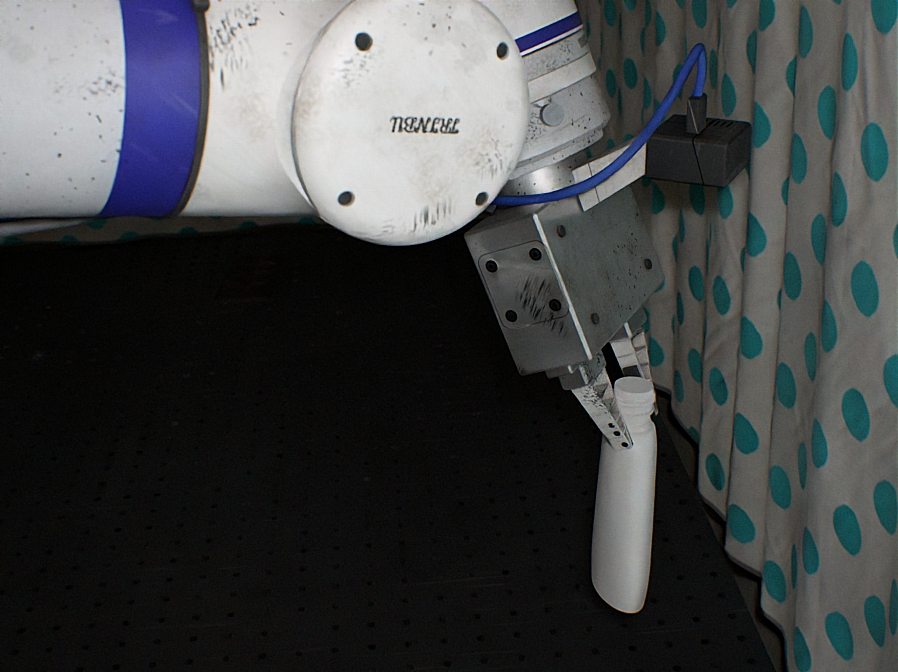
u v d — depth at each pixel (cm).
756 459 94.6
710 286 100.5
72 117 44.3
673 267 119.1
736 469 96.8
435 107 49.5
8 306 151.8
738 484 97.0
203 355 137.3
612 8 137.3
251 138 47.6
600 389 72.5
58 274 160.0
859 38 67.4
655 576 98.8
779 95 83.2
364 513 108.6
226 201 49.6
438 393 127.1
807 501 81.1
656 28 112.6
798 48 77.2
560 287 67.5
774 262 87.7
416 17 47.9
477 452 116.7
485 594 97.8
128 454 119.2
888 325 68.9
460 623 94.8
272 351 137.4
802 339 81.8
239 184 48.8
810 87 75.9
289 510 109.5
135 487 114.0
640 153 67.7
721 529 126.1
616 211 74.2
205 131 46.5
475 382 128.9
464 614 95.7
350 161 48.6
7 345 142.0
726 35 91.1
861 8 66.8
